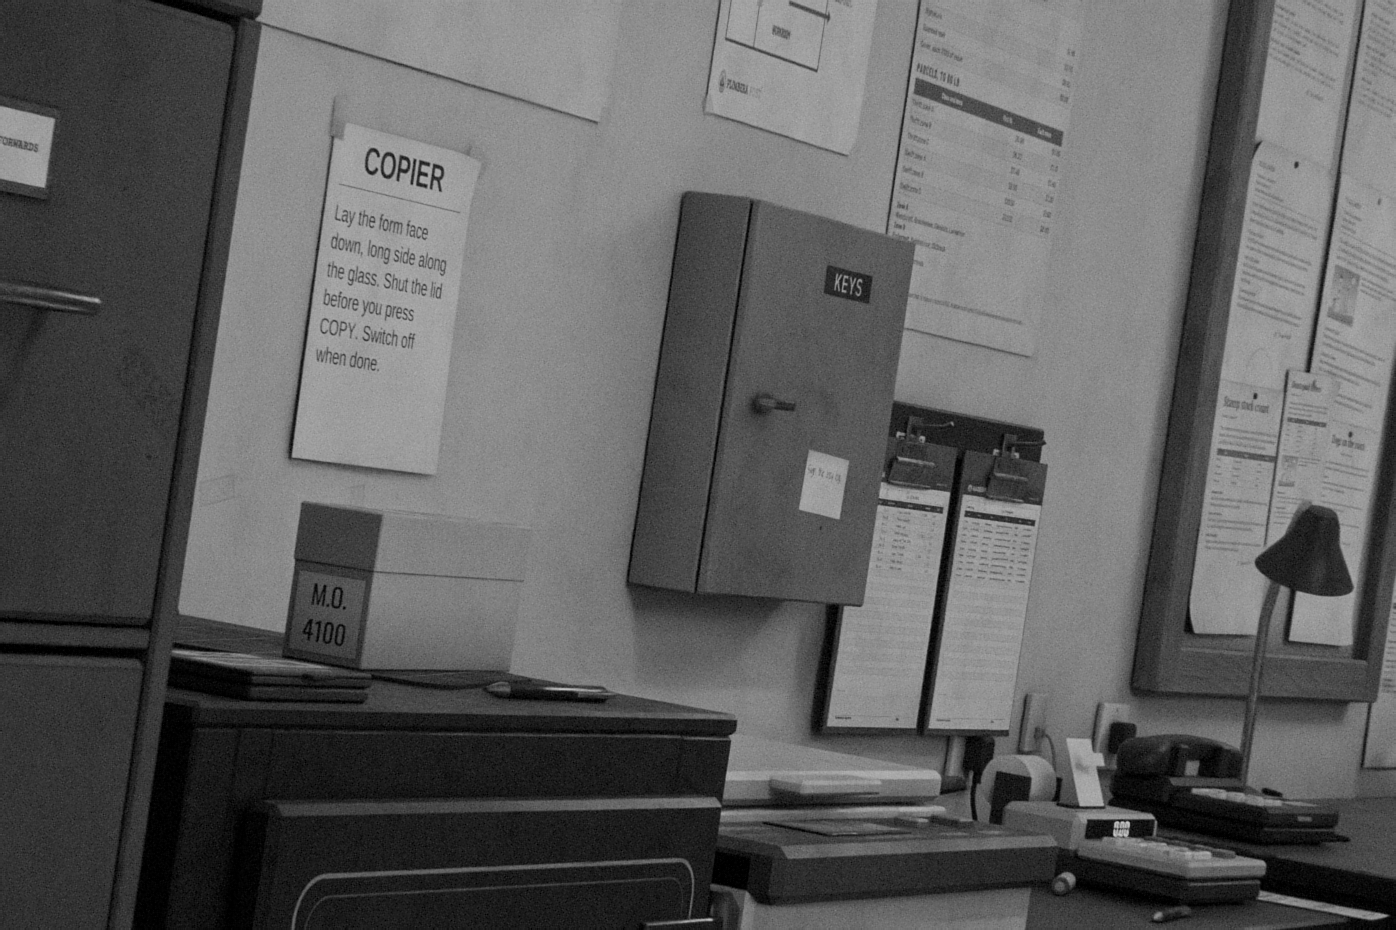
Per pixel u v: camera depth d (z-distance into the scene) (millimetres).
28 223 1725
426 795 2195
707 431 3569
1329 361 5149
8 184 1705
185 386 1850
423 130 3206
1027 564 4352
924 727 4174
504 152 3321
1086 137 4400
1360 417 5287
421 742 2182
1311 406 5102
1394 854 4488
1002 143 4197
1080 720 4611
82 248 1761
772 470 3644
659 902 2401
